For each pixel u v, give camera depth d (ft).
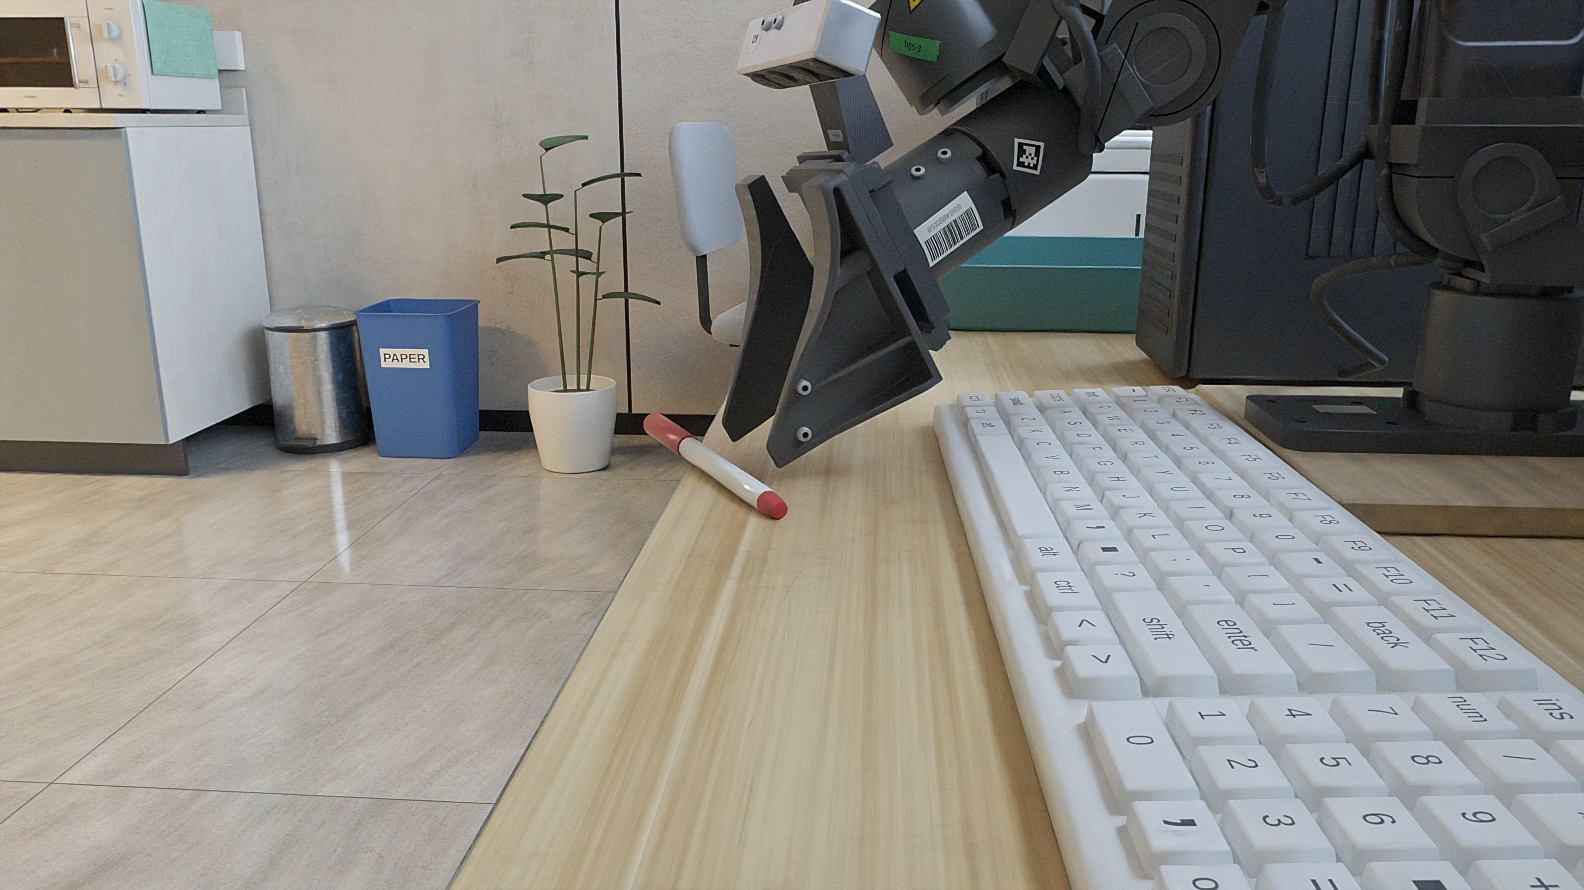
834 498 1.644
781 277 1.847
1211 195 2.223
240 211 10.812
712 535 1.496
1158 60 1.653
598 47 10.558
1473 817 0.762
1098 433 1.709
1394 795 0.822
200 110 10.580
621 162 10.814
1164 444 1.649
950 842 0.862
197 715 6.048
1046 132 1.762
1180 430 1.697
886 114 10.521
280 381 10.616
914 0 1.736
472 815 5.191
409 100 10.806
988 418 1.832
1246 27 1.636
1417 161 1.627
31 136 9.175
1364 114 2.165
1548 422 1.682
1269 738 0.889
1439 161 1.619
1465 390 1.714
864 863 0.837
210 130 10.299
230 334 10.696
